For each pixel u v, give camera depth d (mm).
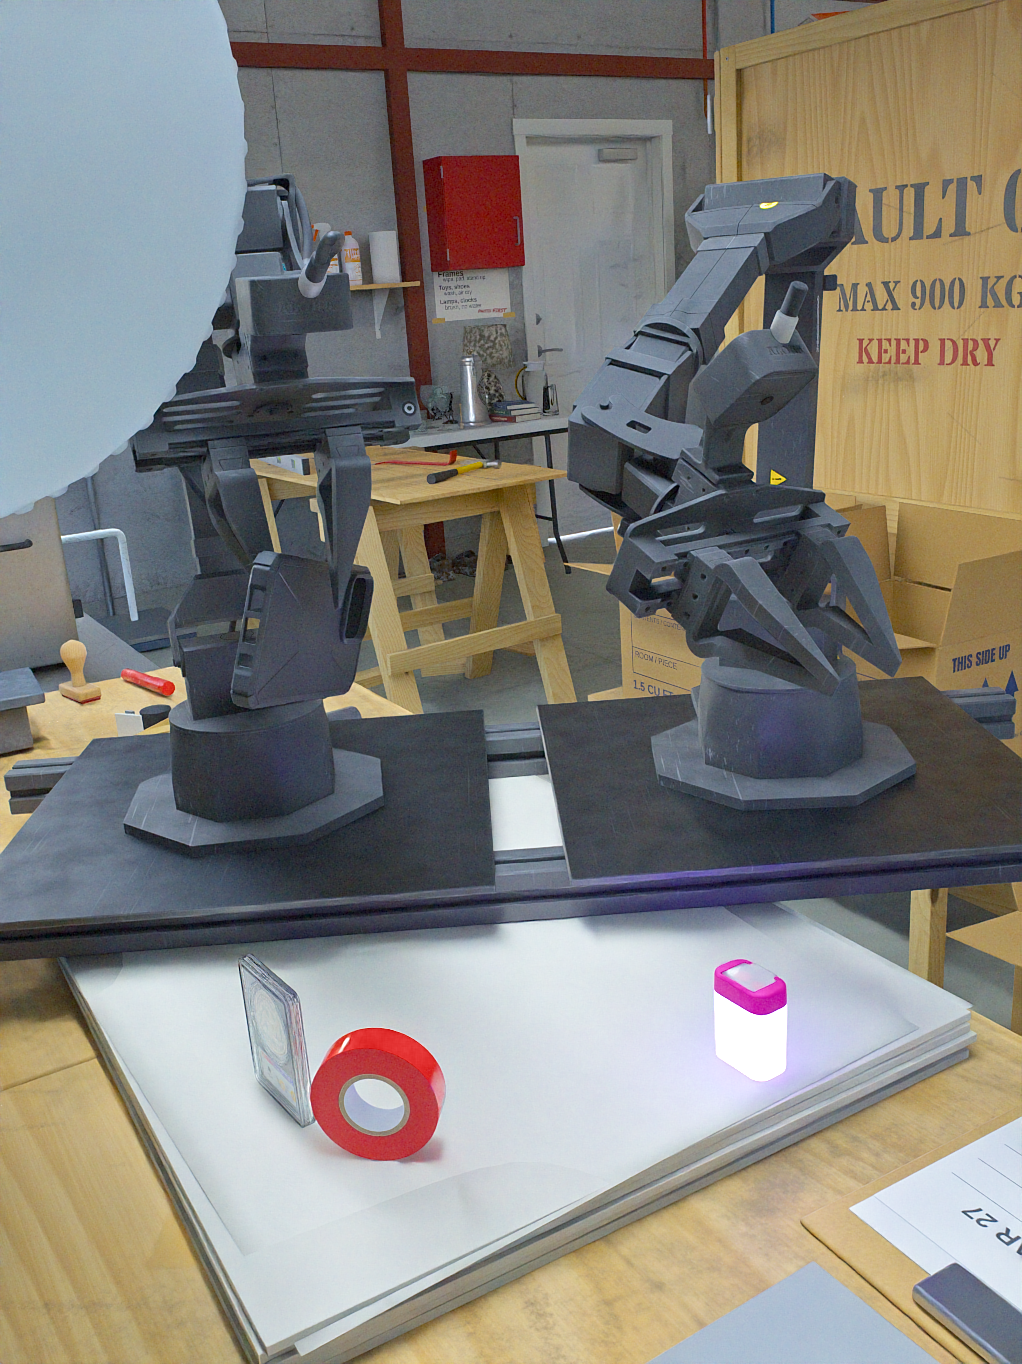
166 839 952
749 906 903
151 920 897
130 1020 811
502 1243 603
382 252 5666
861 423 2667
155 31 438
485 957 858
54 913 862
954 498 2501
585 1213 633
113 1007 828
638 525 615
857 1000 778
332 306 573
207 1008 819
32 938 893
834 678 596
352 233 5752
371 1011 803
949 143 2337
